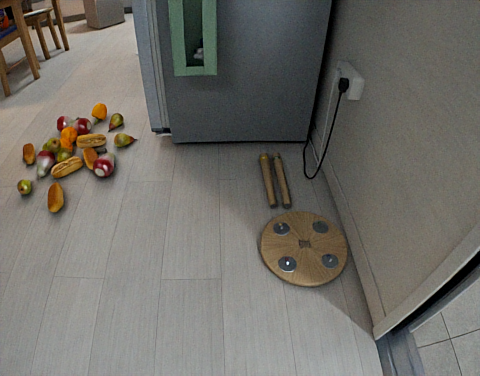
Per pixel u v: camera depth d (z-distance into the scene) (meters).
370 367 0.718
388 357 0.733
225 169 1.260
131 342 0.755
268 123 1.286
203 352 0.751
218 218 1.078
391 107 0.716
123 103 1.641
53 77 1.966
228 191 1.172
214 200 1.138
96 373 0.681
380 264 0.800
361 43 0.839
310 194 1.175
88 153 1.228
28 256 0.917
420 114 0.595
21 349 0.690
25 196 1.116
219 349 0.759
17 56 2.454
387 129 0.747
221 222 1.066
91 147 1.350
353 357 0.741
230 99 1.189
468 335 0.755
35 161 1.275
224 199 1.143
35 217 1.041
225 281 0.907
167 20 0.931
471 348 0.722
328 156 1.220
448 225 0.519
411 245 0.650
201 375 0.706
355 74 0.867
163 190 1.166
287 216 1.066
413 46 0.583
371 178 0.855
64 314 0.790
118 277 0.895
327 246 0.980
